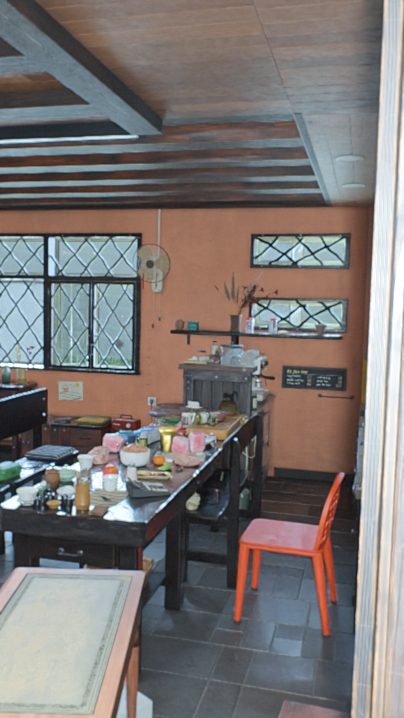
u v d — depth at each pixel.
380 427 0.435
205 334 6.160
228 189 5.404
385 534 0.396
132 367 6.546
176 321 6.302
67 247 6.649
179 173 4.947
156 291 6.395
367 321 5.931
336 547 4.473
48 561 4.109
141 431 4.212
